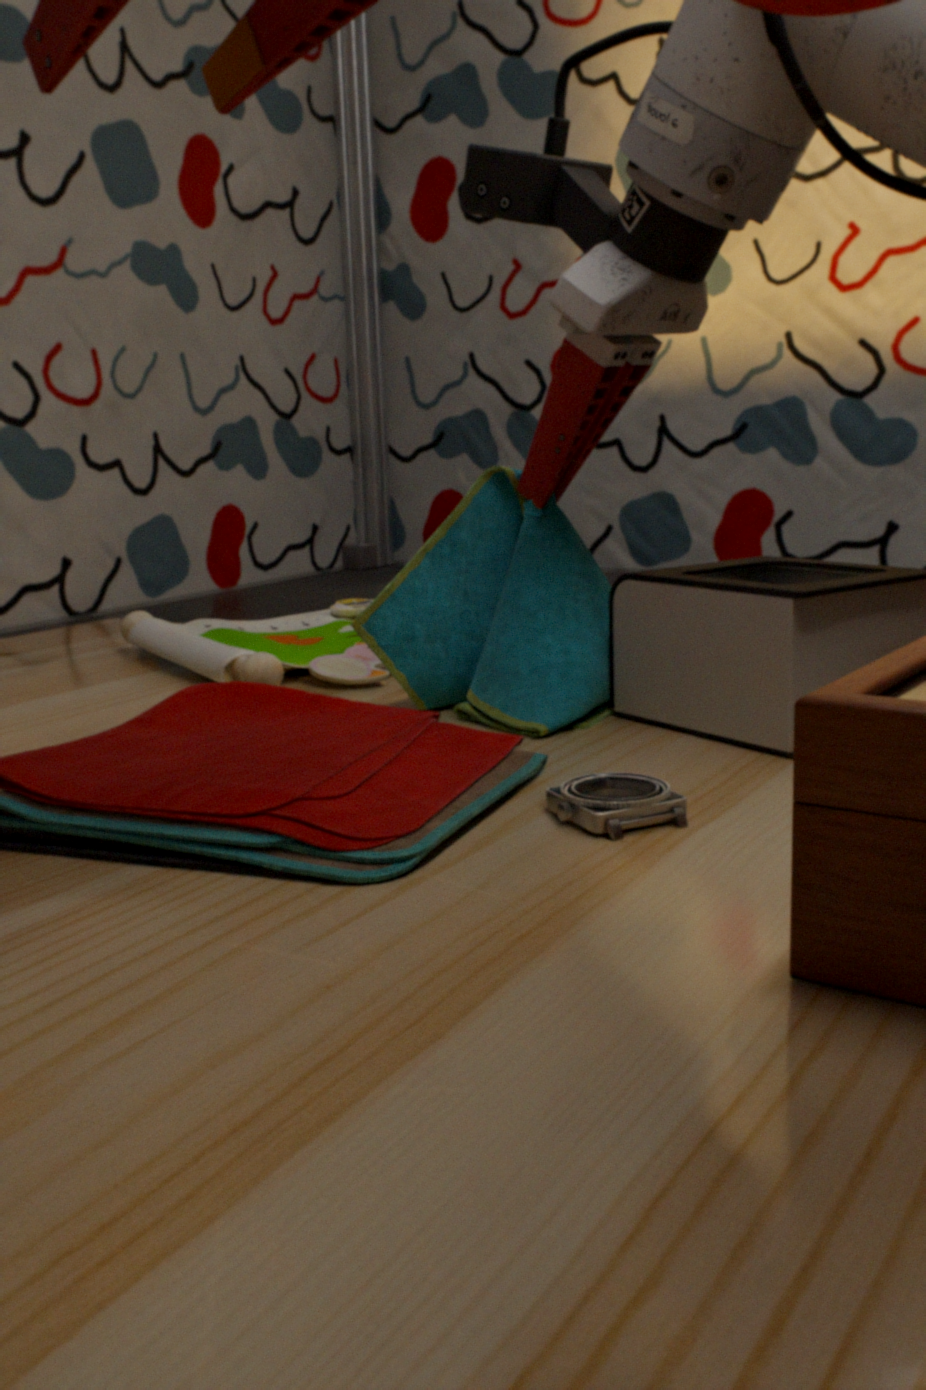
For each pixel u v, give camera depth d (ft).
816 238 3.776
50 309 3.493
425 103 4.358
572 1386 0.694
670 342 4.069
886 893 1.111
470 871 1.492
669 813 1.620
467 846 1.580
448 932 1.316
